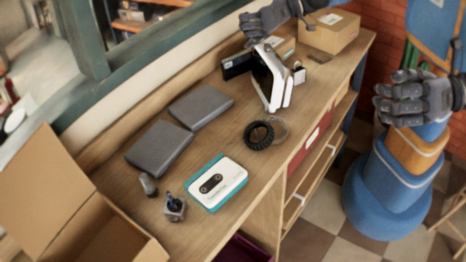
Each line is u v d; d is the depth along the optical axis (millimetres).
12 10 4273
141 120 755
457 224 1289
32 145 425
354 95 1275
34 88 2713
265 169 650
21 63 3410
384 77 1762
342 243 1372
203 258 509
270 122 752
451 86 377
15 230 361
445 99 365
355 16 1009
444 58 732
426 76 365
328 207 1536
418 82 371
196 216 575
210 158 682
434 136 994
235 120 767
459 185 1488
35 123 524
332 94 820
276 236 1066
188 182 598
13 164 385
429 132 983
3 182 362
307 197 1259
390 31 1529
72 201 471
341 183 1639
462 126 1507
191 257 510
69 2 452
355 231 1411
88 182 502
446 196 1456
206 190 581
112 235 539
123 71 652
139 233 514
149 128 767
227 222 563
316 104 793
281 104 762
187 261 504
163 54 742
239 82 884
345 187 1487
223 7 861
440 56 744
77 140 611
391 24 1497
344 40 980
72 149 605
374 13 1524
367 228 1331
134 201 604
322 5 681
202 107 779
